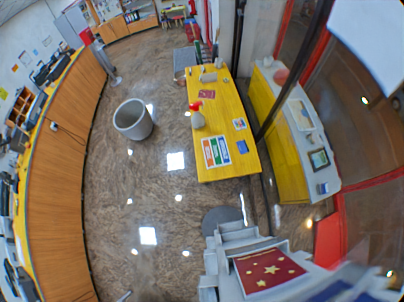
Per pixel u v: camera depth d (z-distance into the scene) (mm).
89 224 1266
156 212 1302
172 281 1016
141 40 2715
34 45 1103
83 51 1359
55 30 1604
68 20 919
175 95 1820
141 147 1578
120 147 1606
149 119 1447
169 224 1251
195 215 1269
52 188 906
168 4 2537
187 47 2285
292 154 856
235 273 213
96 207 1346
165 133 1615
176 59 2146
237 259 238
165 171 1451
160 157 1513
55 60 1754
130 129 1275
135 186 1415
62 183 1068
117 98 1943
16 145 560
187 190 1363
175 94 1827
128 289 958
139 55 2386
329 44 812
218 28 988
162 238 1201
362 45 117
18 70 899
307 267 142
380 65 89
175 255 1130
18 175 604
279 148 1038
